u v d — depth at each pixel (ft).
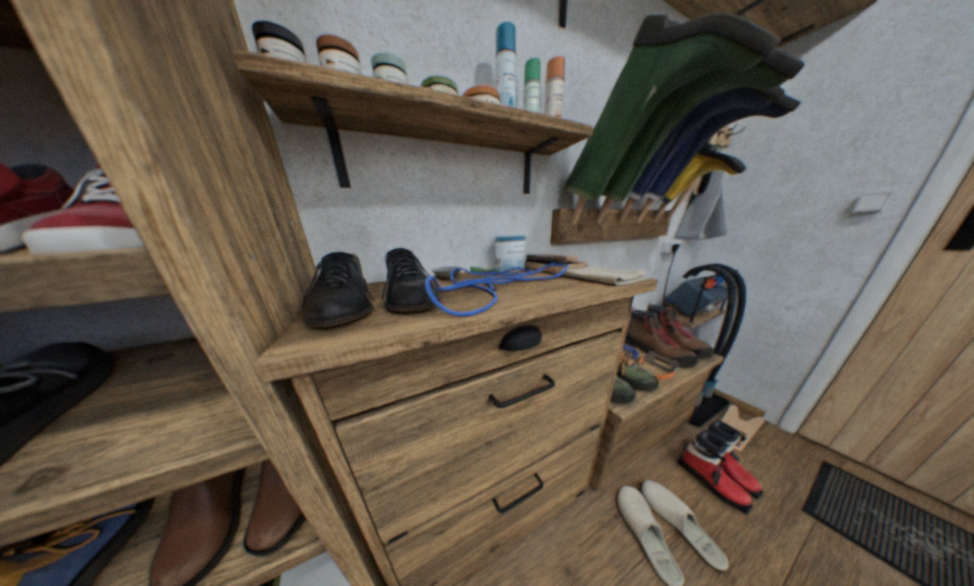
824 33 2.642
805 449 3.241
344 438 1.075
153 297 1.437
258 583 1.171
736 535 2.383
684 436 3.576
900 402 2.644
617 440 2.542
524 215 2.437
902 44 2.249
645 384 2.516
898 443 2.696
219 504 1.292
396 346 0.920
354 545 1.348
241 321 0.770
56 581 0.977
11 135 1.043
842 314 2.921
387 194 1.824
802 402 3.346
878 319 2.692
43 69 1.026
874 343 2.744
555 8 1.908
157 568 1.070
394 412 1.150
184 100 0.699
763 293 3.551
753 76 1.409
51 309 1.267
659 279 4.095
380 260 1.962
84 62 0.485
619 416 2.249
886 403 2.733
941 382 2.397
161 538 1.164
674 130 2.158
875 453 2.859
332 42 1.109
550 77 1.852
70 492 0.733
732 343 3.679
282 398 0.922
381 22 1.484
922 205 2.310
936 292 2.345
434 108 1.356
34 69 1.016
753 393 3.866
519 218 2.423
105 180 0.751
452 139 1.817
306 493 1.082
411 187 1.883
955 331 2.286
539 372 1.560
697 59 1.330
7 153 1.053
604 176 2.099
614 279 1.460
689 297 3.663
